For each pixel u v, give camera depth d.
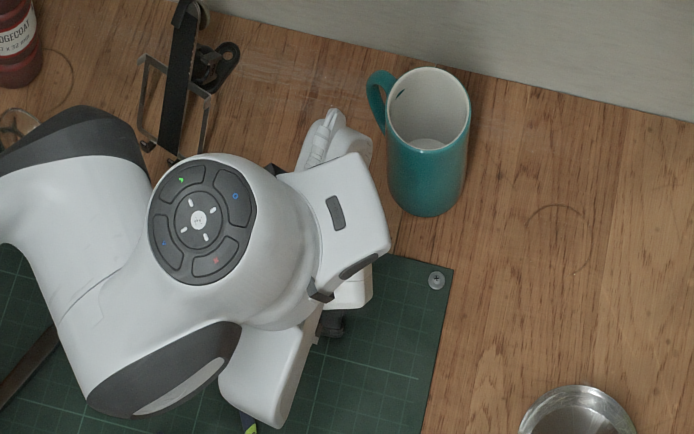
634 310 1.609
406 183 1.619
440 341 1.597
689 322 1.603
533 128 1.700
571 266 1.631
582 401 1.549
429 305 1.610
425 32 1.711
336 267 1.244
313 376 1.579
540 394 1.572
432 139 1.687
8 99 1.722
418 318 1.604
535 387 1.575
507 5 1.651
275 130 1.702
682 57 1.640
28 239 1.192
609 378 1.578
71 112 1.202
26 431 1.557
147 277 1.132
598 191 1.667
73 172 1.180
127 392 1.164
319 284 1.242
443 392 1.574
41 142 1.181
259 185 1.138
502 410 1.565
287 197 1.185
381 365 1.583
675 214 1.655
